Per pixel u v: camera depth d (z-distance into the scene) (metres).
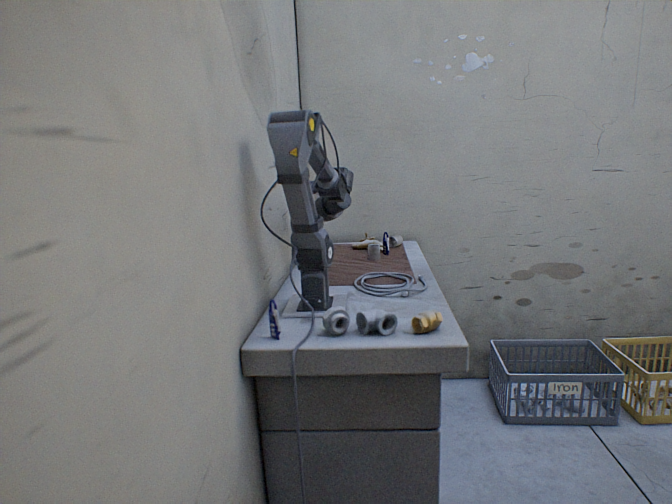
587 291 1.812
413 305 1.042
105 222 0.433
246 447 0.876
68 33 0.385
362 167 1.731
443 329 0.897
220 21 0.789
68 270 0.378
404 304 1.052
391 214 1.770
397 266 1.394
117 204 0.455
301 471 0.863
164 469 0.536
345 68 1.646
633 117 1.644
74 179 0.388
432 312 0.881
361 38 1.619
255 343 0.865
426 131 1.688
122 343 0.456
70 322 0.378
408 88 1.654
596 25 1.575
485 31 1.595
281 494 0.992
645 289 1.800
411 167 1.723
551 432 1.542
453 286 1.831
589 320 1.842
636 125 1.650
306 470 0.973
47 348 0.350
